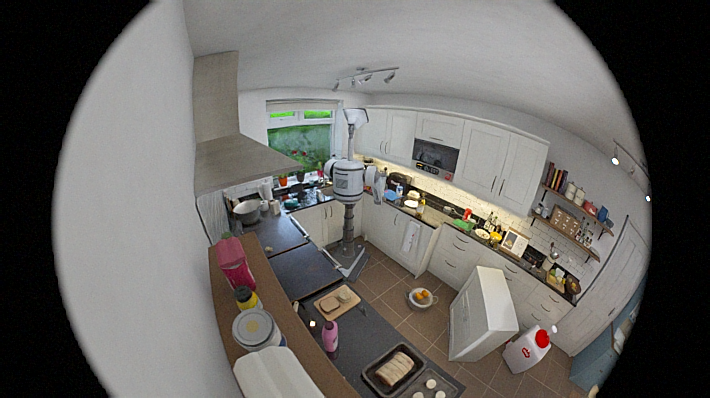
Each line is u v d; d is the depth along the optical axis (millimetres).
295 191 2388
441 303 2048
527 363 861
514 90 697
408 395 598
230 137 750
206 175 570
